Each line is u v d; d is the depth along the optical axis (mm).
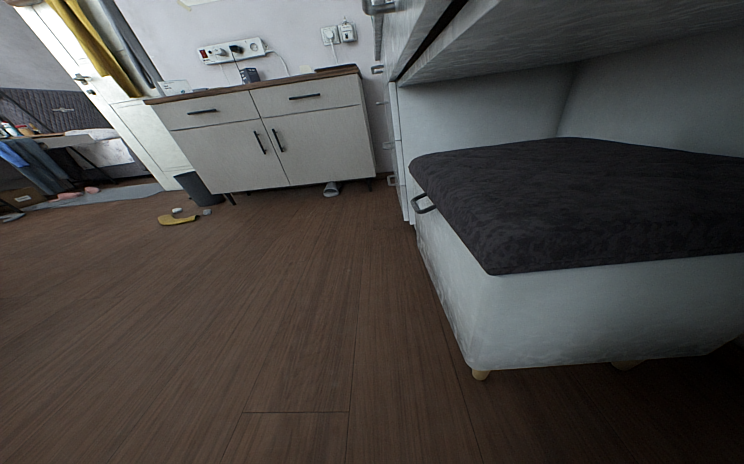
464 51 231
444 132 690
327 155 1310
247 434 412
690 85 380
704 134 372
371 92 1397
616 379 418
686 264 207
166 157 2036
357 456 368
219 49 1220
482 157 400
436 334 541
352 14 1182
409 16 211
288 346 561
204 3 1168
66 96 2963
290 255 932
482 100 635
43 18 1483
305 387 472
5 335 720
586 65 557
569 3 130
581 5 136
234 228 1248
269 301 709
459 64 325
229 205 1623
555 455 342
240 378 505
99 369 569
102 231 1467
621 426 361
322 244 979
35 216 2032
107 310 766
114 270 1000
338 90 1109
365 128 1215
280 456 380
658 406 377
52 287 939
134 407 478
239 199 1724
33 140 2178
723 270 213
